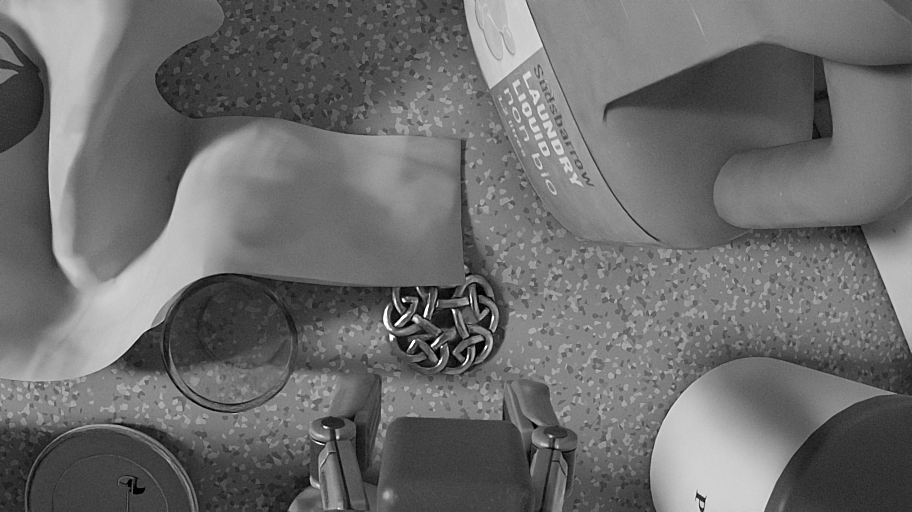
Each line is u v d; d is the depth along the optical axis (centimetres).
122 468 29.6
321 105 30.9
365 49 31.1
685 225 23.4
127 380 30.0
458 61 31.8
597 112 21.7
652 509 34.3
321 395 31.4
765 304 34.8
